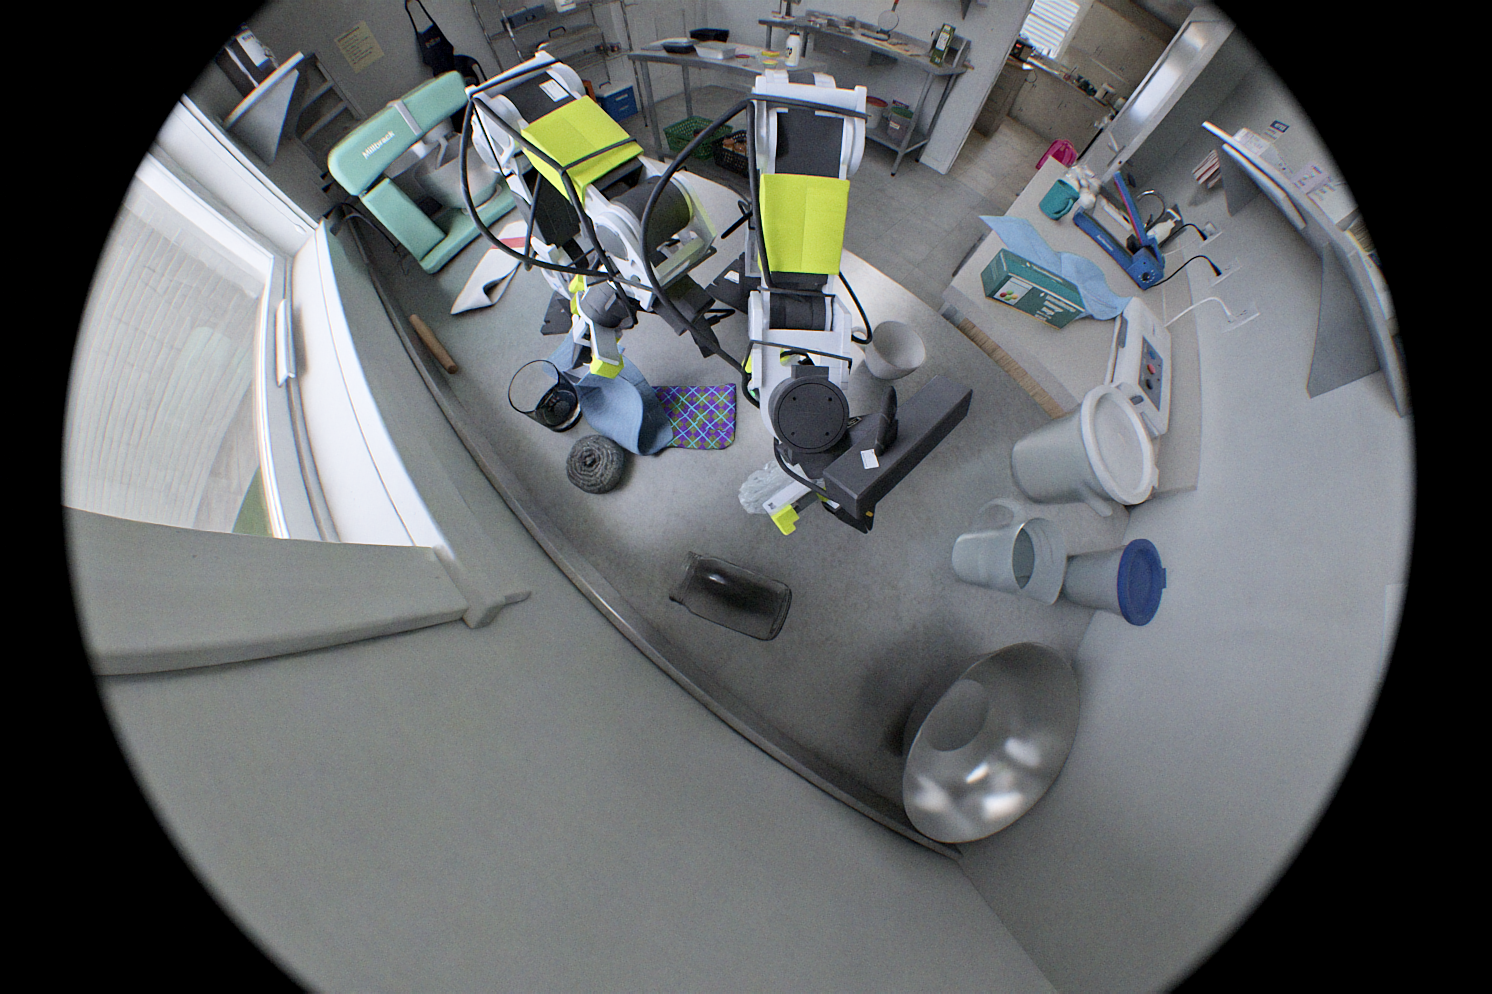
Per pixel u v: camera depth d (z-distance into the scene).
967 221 1.749
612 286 0.294
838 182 0.185
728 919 0.100
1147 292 0.538
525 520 0.381
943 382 0.202
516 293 0.531
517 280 0.539
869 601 0.420
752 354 0.251
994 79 1.041
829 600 0.420
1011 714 0.358
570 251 0.365
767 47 1.370
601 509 0.444
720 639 0.409
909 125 1.422
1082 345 0.471
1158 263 0.464
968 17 0.748
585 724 0.191
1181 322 0.447
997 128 2.208
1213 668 0.161
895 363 0.484
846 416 0.224
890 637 0.408
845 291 0.526
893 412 0.163
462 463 0.363
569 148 0.168
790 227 0.210
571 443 0.465
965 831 0.255
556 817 0.111
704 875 0.126
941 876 0.224
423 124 0.307
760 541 0.437
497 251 0.552
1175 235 0.535
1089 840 0.160
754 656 0.405
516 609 0.243
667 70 1.879
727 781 0.235
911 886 0.189
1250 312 0.229
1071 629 0.400
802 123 0.157
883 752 0.371
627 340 0.501
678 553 0.433
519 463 0.458
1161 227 0.520
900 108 1.475
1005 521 0.442
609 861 0.104
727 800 0.210
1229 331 0.294
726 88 2.215
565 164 0.171
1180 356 0.429
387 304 0.473
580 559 0.411
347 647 0.093
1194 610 0.230
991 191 1.881
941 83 1.273
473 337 0.511
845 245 1.633
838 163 0.176
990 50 0.870
